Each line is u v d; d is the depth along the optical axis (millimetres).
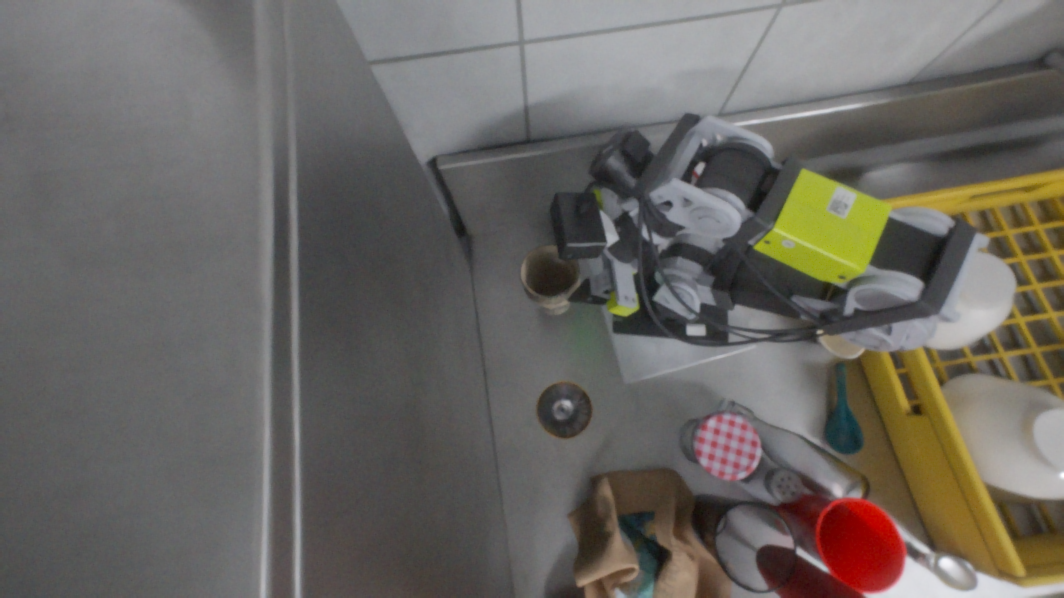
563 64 408
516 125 482
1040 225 690
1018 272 682
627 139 382
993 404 568
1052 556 523
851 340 400
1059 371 643
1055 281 666
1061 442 531
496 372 640
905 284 310
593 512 553
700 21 388
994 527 499
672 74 446
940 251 324
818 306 402
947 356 648
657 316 607
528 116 471
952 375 640
